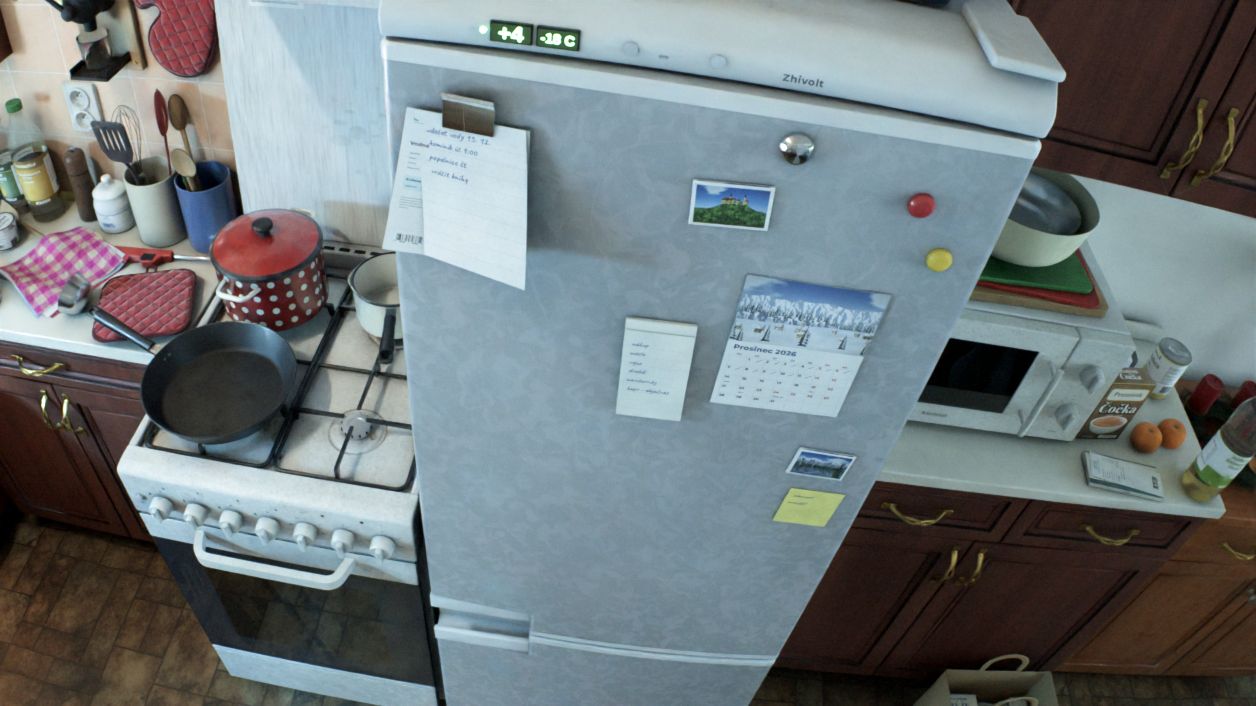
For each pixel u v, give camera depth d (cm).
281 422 139.8
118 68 145.5
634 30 70.5
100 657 187.9
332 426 140.6
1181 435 148.9
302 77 144.1
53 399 163.8
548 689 159.7
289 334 154.0
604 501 114.3
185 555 144.6
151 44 145.5
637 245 84.2
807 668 197.8
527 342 95.3
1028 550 157.3
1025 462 145.6
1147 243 160.3
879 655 190.9
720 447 104.6
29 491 193.3
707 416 100.8
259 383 139.8
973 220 79.4
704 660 145.8
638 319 90.3
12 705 174.8
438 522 123.7
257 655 171.9
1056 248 126.0
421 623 151.7
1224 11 94.7
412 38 73.3
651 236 83.3
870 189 77.5
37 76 153.9
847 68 70.8
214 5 139.6
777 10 71.5
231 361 142.4
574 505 115.7
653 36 70.5
